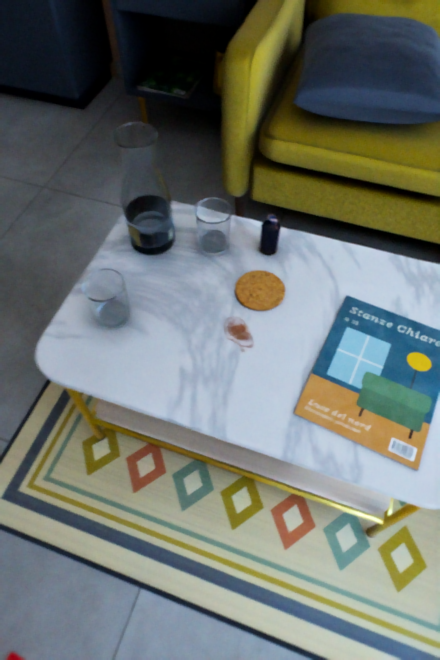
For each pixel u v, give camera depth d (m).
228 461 1.002
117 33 1.584
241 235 0.993
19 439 1.181
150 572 1.013
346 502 0.953
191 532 1.057
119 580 1.009
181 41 1.880
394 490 0.698
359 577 1.005
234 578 1.005
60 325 0.867
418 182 1.170
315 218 1.621
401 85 1.082
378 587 0.995
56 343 0.846
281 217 1.625
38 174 1.761
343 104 1.124
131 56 1.695
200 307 0.888
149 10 1.486
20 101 2.035
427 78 1.075
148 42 1.786
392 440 0.736
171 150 1.837
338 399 0.776
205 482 1.118
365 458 0.725
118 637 0.952
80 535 1.055
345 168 1.208
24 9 1.650
